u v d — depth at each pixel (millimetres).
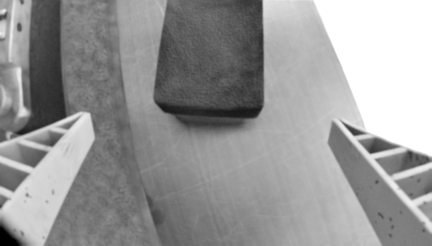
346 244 149
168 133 190
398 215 51
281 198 171
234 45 178
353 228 156
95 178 160
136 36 228
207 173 178
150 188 167
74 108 186
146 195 163
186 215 159
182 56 171
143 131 189
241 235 154
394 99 1113
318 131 199
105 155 171
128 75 210
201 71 168
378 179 64
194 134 192
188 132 192
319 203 169
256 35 178
